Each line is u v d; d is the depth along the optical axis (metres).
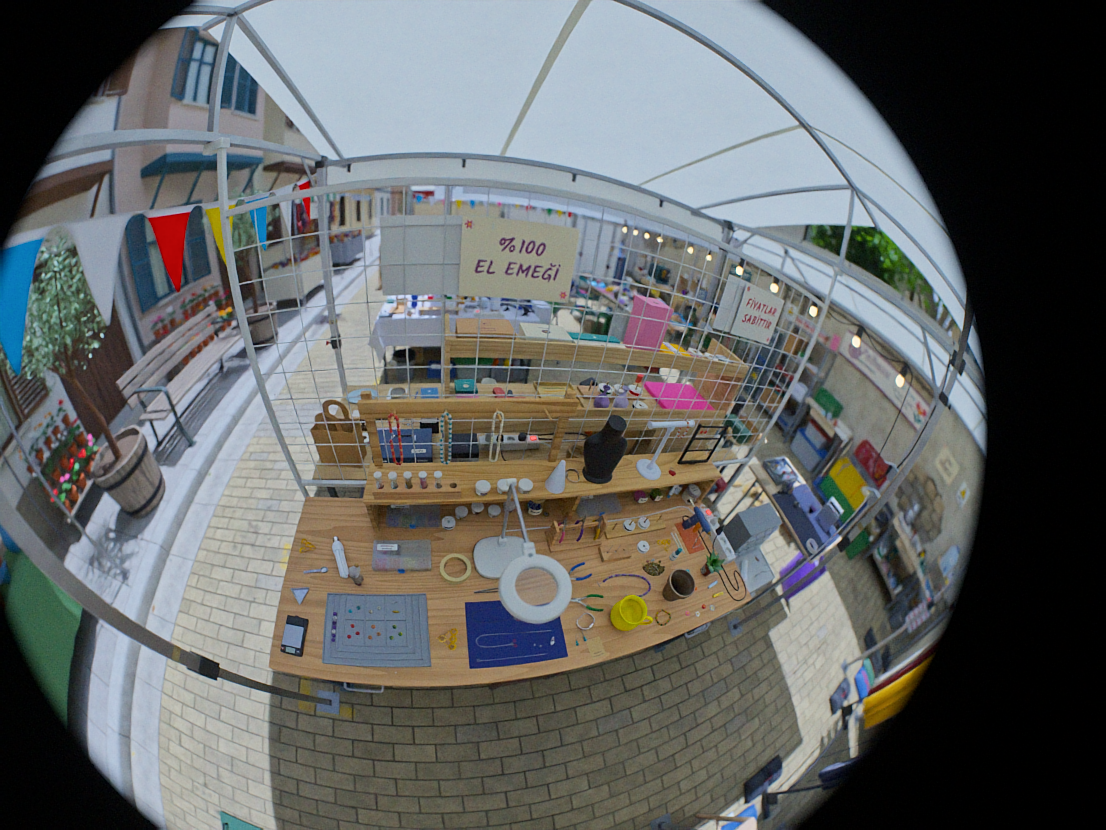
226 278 4.247
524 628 0.843
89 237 0.153
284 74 0.457
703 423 1.287
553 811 0.659
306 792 0.608
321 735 0.895
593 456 1.029
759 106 0.365
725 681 1.067
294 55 0.386
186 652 0.365
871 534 1.304
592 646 0.791
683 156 0.992
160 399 1.894
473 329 0.973
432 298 2.763
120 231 0.227
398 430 0.893
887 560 1.082
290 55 0.377
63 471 1.002
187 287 3.089
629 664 1.280
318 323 4.541
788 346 2.851
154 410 1.779
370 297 5.585
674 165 1.124
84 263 0.165
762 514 1.041
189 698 0.761
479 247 0.695
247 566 1.541
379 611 0.847
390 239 0.667
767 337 0.902
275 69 0.407
